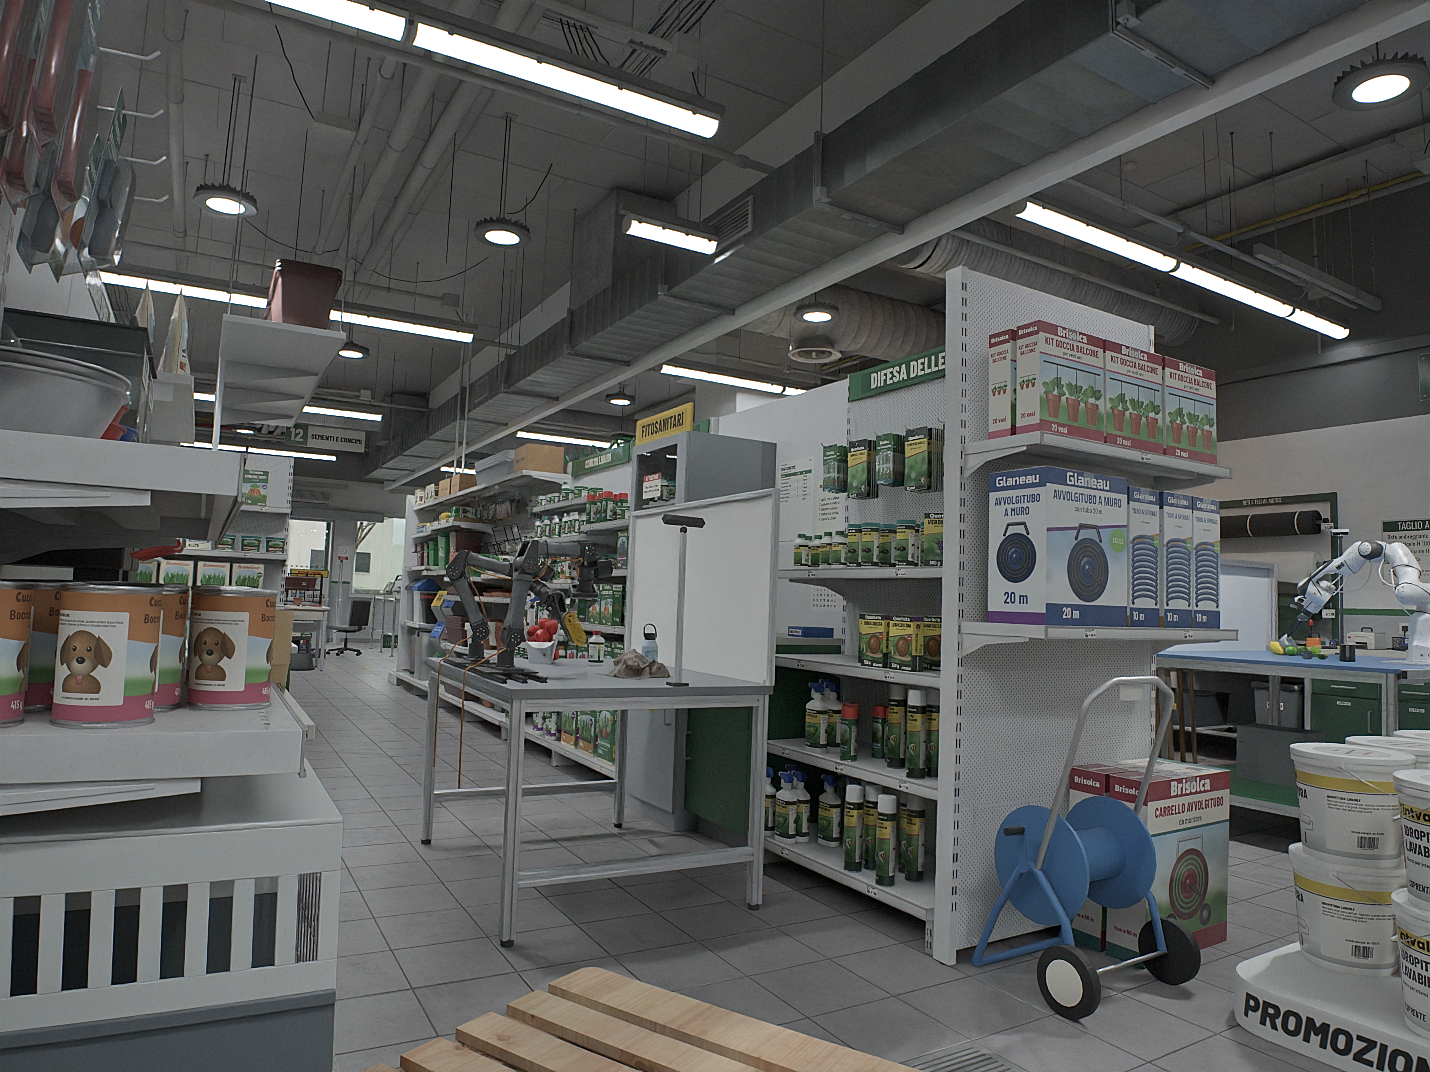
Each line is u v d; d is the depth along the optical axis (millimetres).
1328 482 6871
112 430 912
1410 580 4249
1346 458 6766
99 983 660
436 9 3565
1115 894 2704
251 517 6278
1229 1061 2129
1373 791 2352
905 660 3081
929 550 3117
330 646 16187
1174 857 2812
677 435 4465
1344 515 6752
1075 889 2475
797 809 3578
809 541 3864
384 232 6823
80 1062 650
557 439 12827
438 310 10584
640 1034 1936
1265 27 3001
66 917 886
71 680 665
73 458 649
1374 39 2909
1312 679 6207
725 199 6637
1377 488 6558
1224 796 2978
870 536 3360
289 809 774
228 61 5537
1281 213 7104
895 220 4764
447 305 7639
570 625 3534
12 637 654
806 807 3573
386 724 7201
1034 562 2591
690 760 4239
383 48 4236
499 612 8486
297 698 8570
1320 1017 2129
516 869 2775
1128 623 2743
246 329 5484
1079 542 2634
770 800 3646
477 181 7183
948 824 2754
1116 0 3055
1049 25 3335
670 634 4007
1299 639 6737
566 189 7288
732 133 6308
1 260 1346
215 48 5396
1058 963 2399
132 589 685
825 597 4187
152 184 7322
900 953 2814
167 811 742
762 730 3242
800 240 5085
